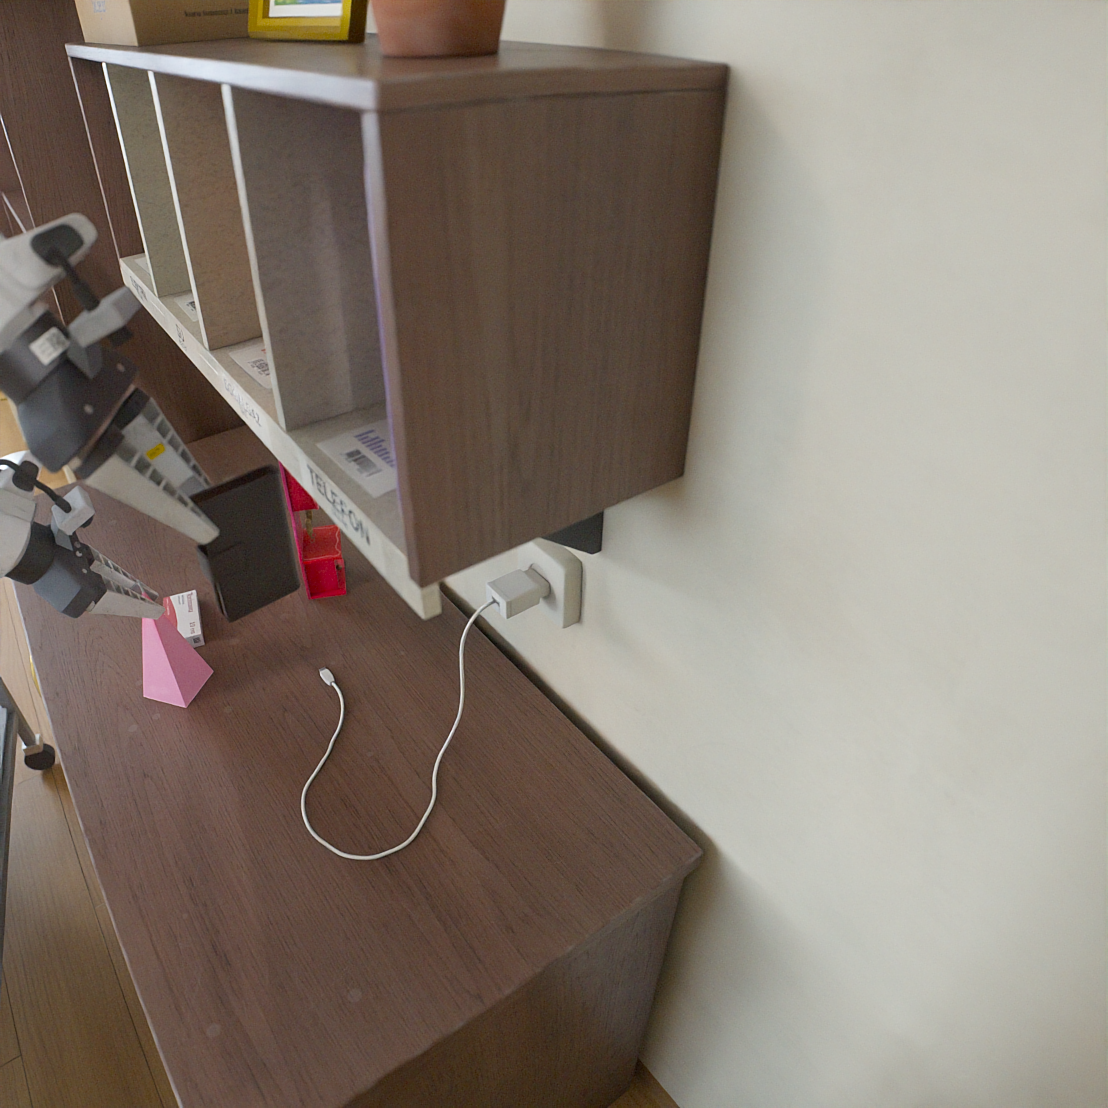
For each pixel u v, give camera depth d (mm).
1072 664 420
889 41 371
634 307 509
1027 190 349
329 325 628
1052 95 323
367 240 610
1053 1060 526
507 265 433
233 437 1428
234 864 756
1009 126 343
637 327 520
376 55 461
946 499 452
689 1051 1062
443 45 426
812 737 624
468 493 503
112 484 509
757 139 460
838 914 677
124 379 531
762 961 811
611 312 499
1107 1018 476
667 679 763
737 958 852
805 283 475
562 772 860
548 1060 882
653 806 827
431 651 1003
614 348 517
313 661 983
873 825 601
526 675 1021
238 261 761
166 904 717
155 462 562
